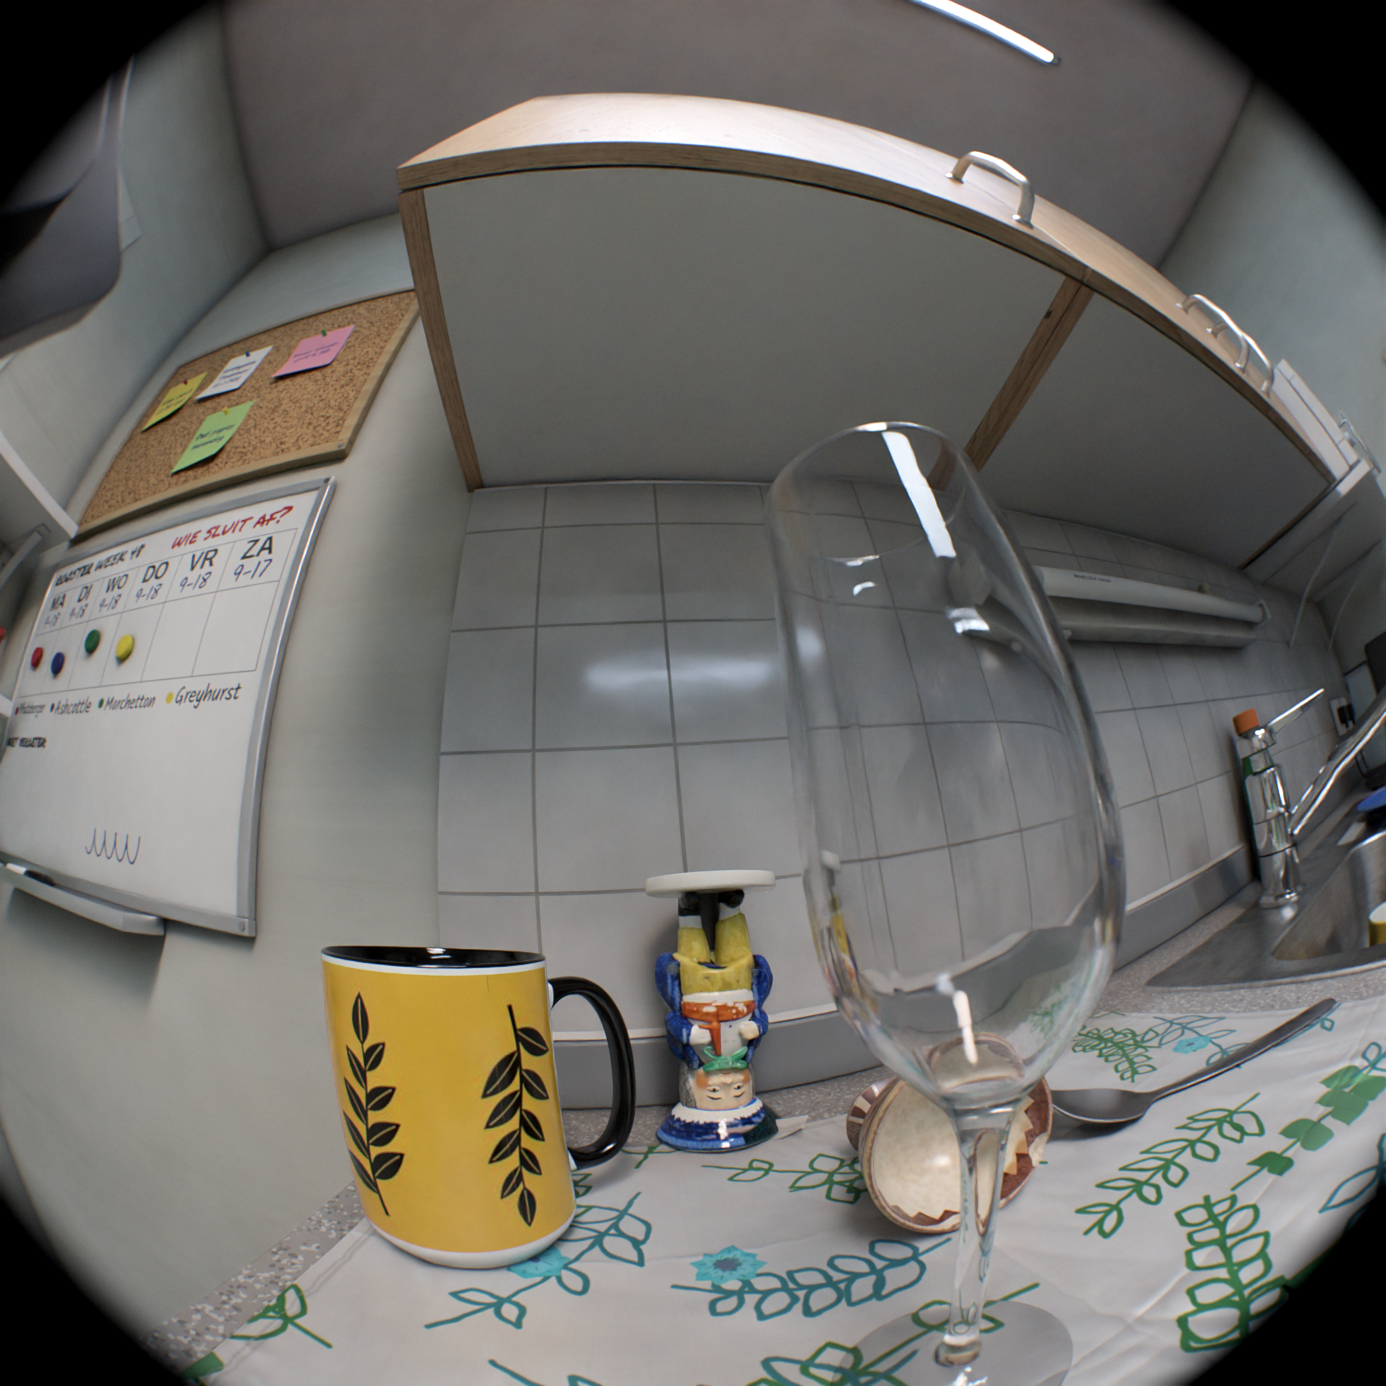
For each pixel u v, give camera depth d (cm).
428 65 46.9
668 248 26.7
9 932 19.7
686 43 53.9
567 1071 28.3
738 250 27.1
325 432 48.1
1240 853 38.6
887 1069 29.1
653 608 42.5
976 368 35.6
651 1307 8.4
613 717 38.7
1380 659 33.6
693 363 36.3
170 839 30.0
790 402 40.4
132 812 29.9
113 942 25.4
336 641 39.6
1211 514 49.6
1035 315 29.3
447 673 38.6
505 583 42.1
